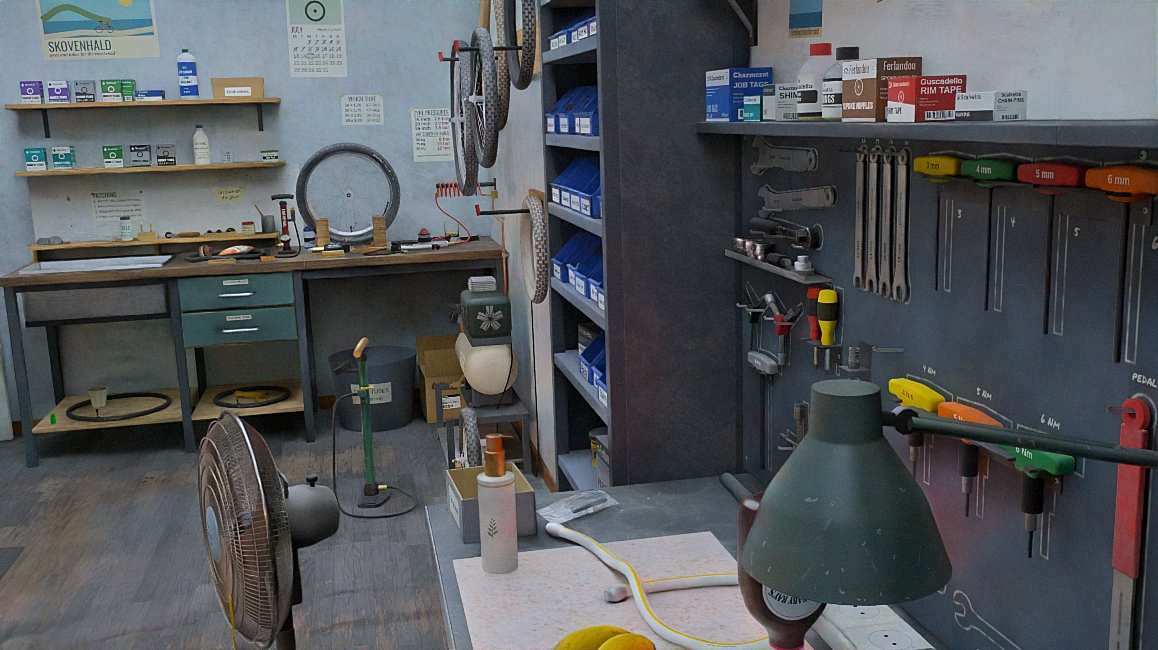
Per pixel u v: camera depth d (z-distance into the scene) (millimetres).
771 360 1848
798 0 1706
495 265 5312
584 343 2476
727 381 2026
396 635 3288
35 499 4617
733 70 1774
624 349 1975
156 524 4275
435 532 1822
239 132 5564
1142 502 989
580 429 2632
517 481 1899
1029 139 983
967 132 1080
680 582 1562
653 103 1905
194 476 4840
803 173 1688
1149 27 974
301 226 5685
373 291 5841
